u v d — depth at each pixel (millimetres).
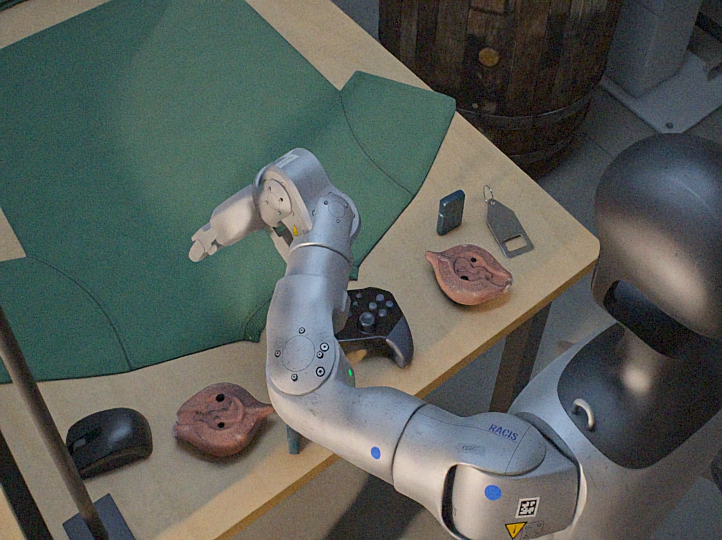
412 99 1311
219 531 885
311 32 1416
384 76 1350
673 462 627
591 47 2048
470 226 1161
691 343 599
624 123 2561
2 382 981
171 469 926
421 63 2110
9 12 1436
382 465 642
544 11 1904
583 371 647
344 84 1335
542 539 704
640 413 611
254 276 1088
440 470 613
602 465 609
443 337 1048
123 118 1266
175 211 1154
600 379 634
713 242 492
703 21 2761
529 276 1111
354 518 1768
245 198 826
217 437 918
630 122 2565
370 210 1166
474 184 1210
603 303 595
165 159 1214
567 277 1112
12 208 1148
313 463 938
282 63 1355
